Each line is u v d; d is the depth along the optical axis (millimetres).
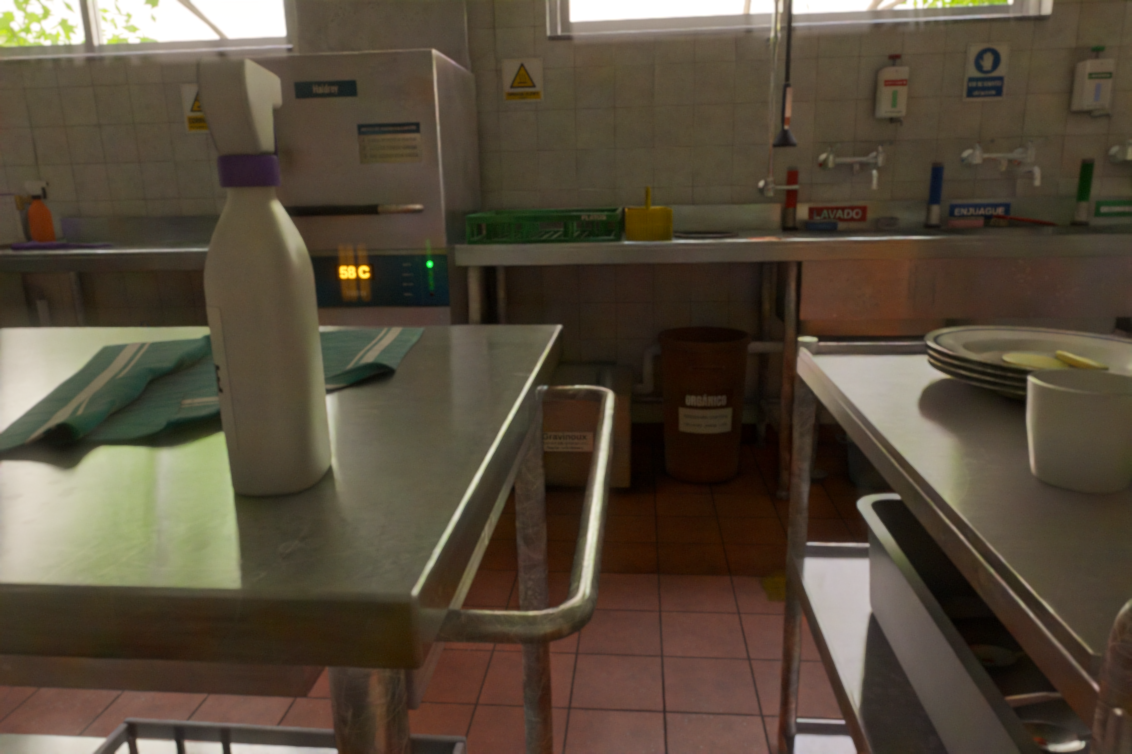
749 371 3229
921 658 752
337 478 506
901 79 2829
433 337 966
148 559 401
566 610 461
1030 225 2954
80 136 3248
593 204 3123
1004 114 2906
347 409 662
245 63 431
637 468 3054
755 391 3247
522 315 3260
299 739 1099
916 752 706
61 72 3190
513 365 807
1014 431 691
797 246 2486
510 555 2367
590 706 1678
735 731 1591
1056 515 522
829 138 2982
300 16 2978
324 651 370
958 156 2955
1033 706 758
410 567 386
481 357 848
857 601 957
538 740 1119
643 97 3007
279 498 476
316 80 2444
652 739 1574
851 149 2984
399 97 2433
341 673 403
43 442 584
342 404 678
